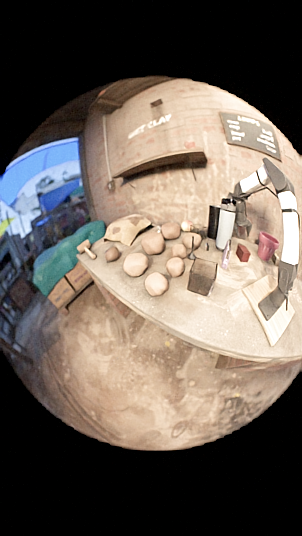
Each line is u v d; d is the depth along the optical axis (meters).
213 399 0.250
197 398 0.309
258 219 0.407
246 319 0.191
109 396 0.338
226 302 0.255
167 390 0.427
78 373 0.444
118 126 0.397
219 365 0.456
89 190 1.211
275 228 0.331
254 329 0.158
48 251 0.889
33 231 3.241
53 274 0.824
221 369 0.440
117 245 0.658
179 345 0.753
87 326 0.931
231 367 0.310
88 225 1.171
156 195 0.773
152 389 0.443
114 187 0.937
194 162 0.459
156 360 0.665
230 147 0.248
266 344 0.104
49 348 0.525
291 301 0.128
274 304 0.157
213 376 0.439
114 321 1.004
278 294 0.144
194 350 0.686
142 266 0.374
